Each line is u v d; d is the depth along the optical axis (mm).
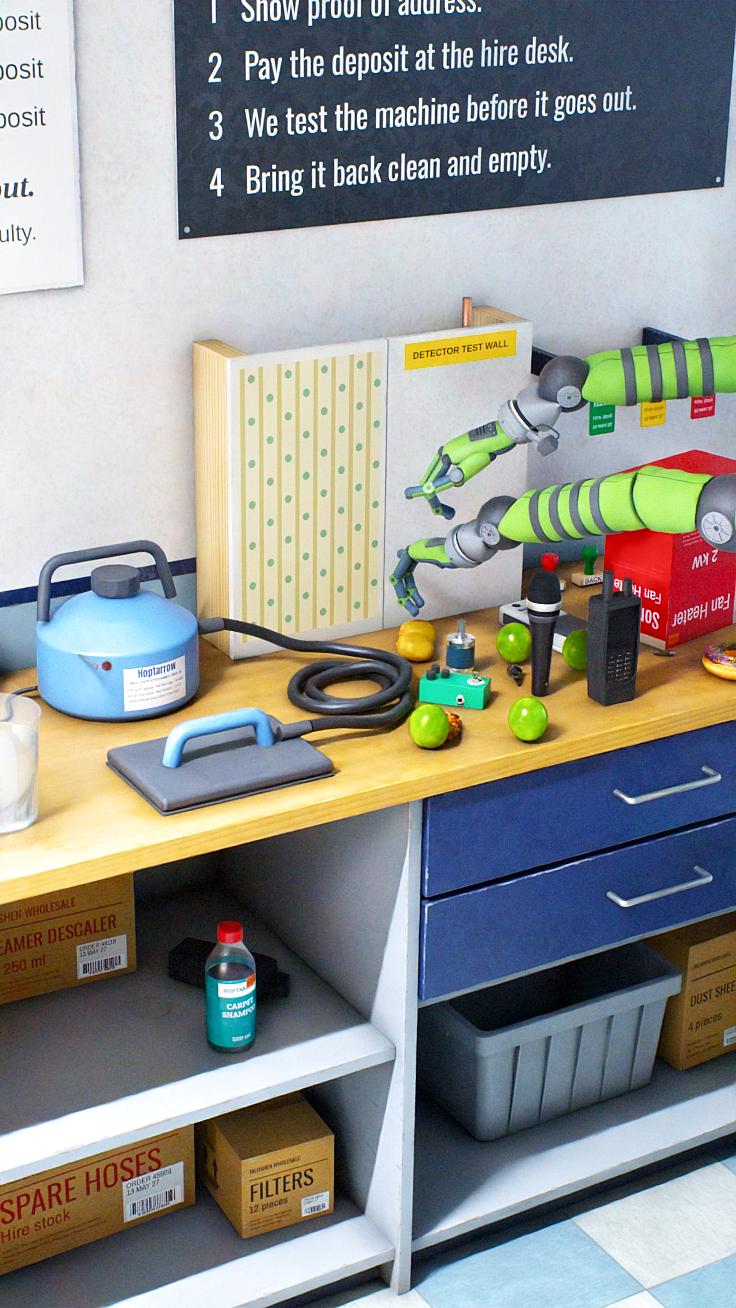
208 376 3027
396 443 3148
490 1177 3232
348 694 3013
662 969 3413
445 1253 3189
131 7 2842
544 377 2848
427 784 2774
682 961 3443
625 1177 3347
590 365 2851
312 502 3105
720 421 3633
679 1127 3361
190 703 2976
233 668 3098
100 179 2901
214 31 2911
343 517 3142
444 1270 3152
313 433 3066
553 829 2932
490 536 2933
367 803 2732
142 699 2895
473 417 3205
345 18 3007
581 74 3245
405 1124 2988
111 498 3073
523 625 3113
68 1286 2983
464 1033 3233
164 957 3173
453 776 2792
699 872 3094
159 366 3043
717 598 3241
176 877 3359
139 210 2946
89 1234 3068
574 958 3067
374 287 3185
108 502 3073
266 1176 3063
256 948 3201
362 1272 3113
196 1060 2915
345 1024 3006
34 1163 2698
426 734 2811
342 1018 3020
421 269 3218
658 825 3036
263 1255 3052
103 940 3087
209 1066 2902
